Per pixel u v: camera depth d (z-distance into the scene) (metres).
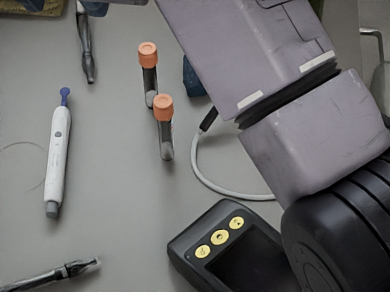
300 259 0.459
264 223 0.698
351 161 0.442
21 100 0.811
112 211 0.738
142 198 0.745
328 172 0.438
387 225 0.415
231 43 0.445
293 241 0.460
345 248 0.410
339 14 0.870
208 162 0.765
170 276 0.702
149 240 0.721
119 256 0.713
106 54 0.842
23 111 0.803
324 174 0.438
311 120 0.436
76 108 0.804
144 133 0.785
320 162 0.436
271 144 0.449
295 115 0.435
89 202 0.744
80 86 0.819
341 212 0.422
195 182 0.753
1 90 0.819
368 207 0.421
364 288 0.407
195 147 0.769
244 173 0.758
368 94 0.443
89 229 0.728
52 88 0.819
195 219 0.732
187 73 0.801
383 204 0.420
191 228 0.704
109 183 0.754
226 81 0.456
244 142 0.474
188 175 0.758
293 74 0.438
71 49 0.848
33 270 0.707
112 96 0.811
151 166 0.764
